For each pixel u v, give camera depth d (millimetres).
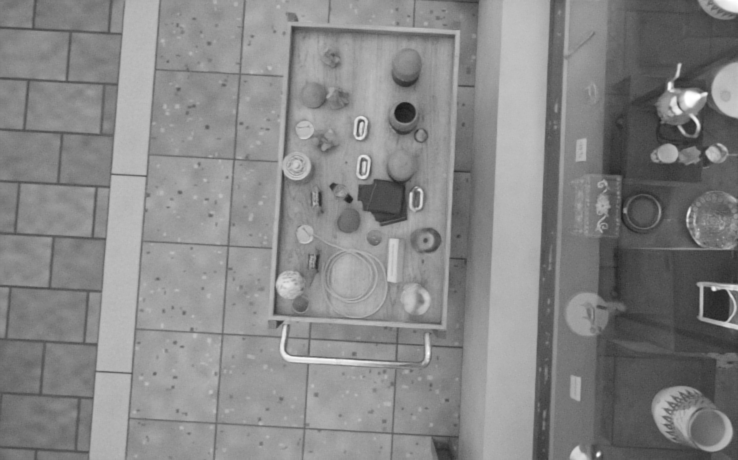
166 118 2233
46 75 2244
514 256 1752
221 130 2230
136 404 2176
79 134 2234
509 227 1757
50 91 2240
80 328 2192
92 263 2204
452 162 1358
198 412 2174
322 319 1339
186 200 2216
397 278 1326
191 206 2215
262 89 2238
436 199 1381
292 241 1377
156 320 2192
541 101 1777
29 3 2259
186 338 2188
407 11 2253
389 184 1364
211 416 2173
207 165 2223
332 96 1351
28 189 2220
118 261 2204
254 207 2214
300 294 1288
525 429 1725
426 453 2163
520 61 1784
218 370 2182
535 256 1752
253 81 2240
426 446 2164
